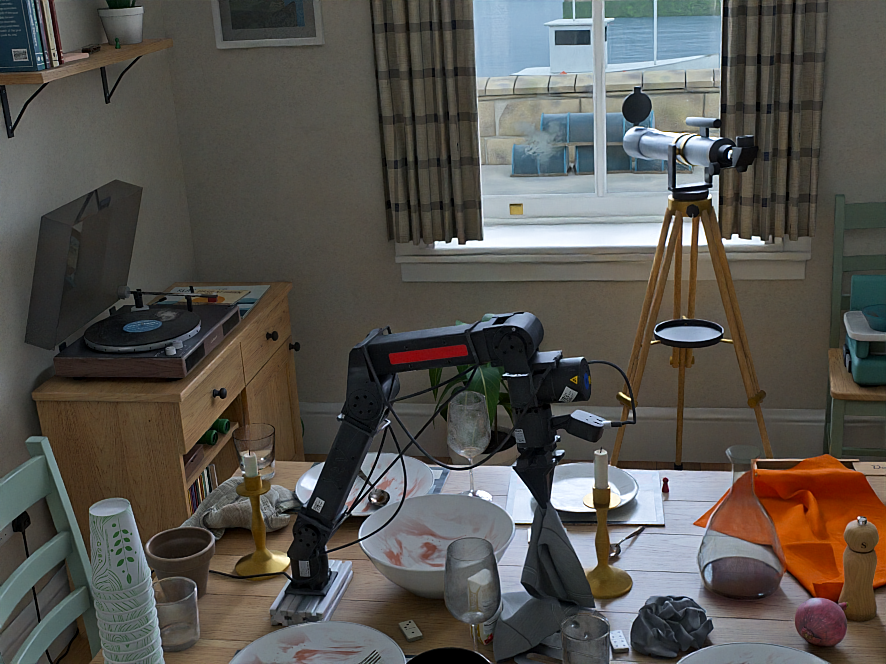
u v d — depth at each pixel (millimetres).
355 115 3908
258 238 4113
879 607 1855
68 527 2284
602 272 3923
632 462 4113
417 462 2378
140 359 2999
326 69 3873
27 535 3091
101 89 3488
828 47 3586
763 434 3476
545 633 1774
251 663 1776
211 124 4004
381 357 1748
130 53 3268
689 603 1833
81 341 3143
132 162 3690
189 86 3974
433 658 1671
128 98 3663
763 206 3631
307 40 3830
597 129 4073
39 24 2841
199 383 3063
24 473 2189
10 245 3006
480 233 3817
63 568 3263
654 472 2326
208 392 3162
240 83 3939
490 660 1780
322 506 1869
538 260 3930
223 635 1886
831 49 3586
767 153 3577
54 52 2907
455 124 3706
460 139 3770
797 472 2198
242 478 2258
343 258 4082
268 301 3631
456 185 3769
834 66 3601
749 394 3440
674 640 1770
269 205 4065
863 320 3476
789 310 3873
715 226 3394
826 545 1988
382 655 1775
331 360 4220
